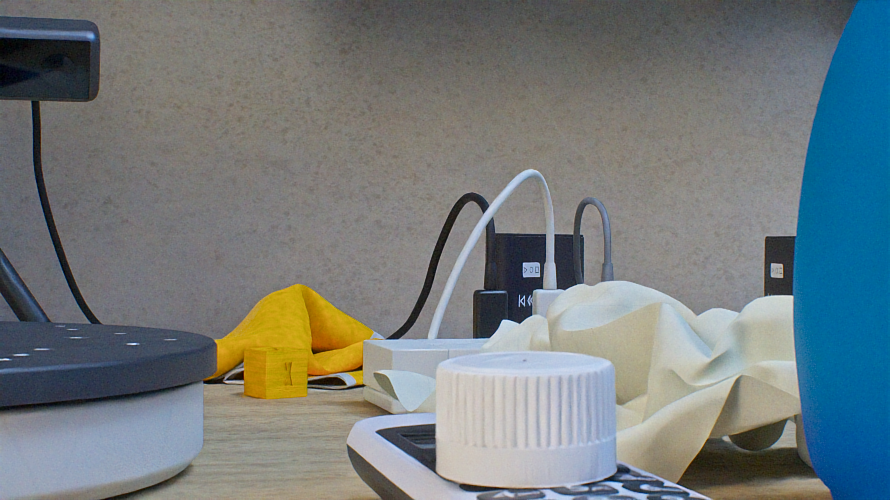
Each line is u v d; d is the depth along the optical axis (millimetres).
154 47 866
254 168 884
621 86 953
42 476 320
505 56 930
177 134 871
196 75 873
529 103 935
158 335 419
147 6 865
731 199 977
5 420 313
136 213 864
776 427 438
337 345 697
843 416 295
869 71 294
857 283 288
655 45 960
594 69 947
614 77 951
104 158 858
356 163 902
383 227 908
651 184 960
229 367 631
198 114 874
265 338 634
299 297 681
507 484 246
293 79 890
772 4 984
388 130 908
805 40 992
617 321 412
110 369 331
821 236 301
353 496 358
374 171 906
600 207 683
